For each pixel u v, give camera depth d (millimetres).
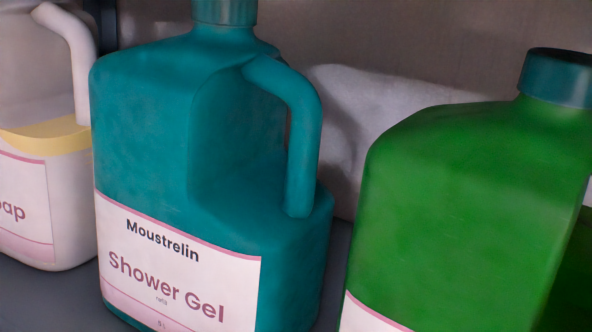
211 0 352
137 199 391
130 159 381
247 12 363
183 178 360
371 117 614
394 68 582
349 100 621
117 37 765
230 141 384
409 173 281
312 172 379
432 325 300
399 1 555
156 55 367
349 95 619
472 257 274
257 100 399
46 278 500
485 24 521
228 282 373
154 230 392
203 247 372
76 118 483
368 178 303
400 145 289
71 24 452
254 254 359
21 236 494
